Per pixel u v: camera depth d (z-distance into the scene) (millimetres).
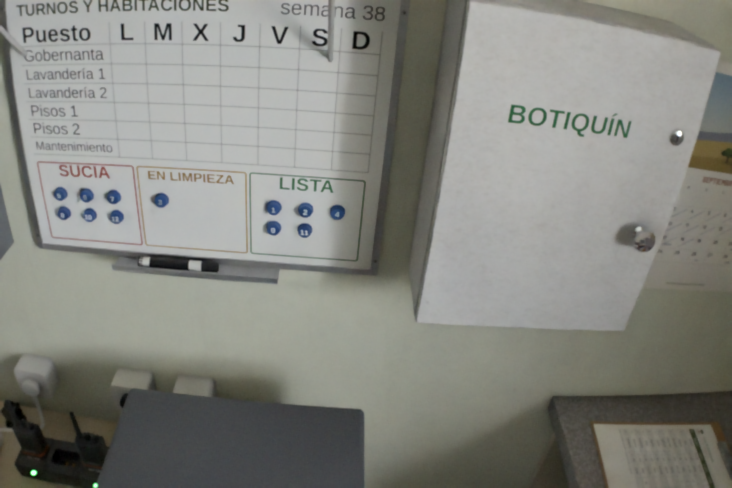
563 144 696
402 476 1310
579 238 770
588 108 669
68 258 981
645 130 681
